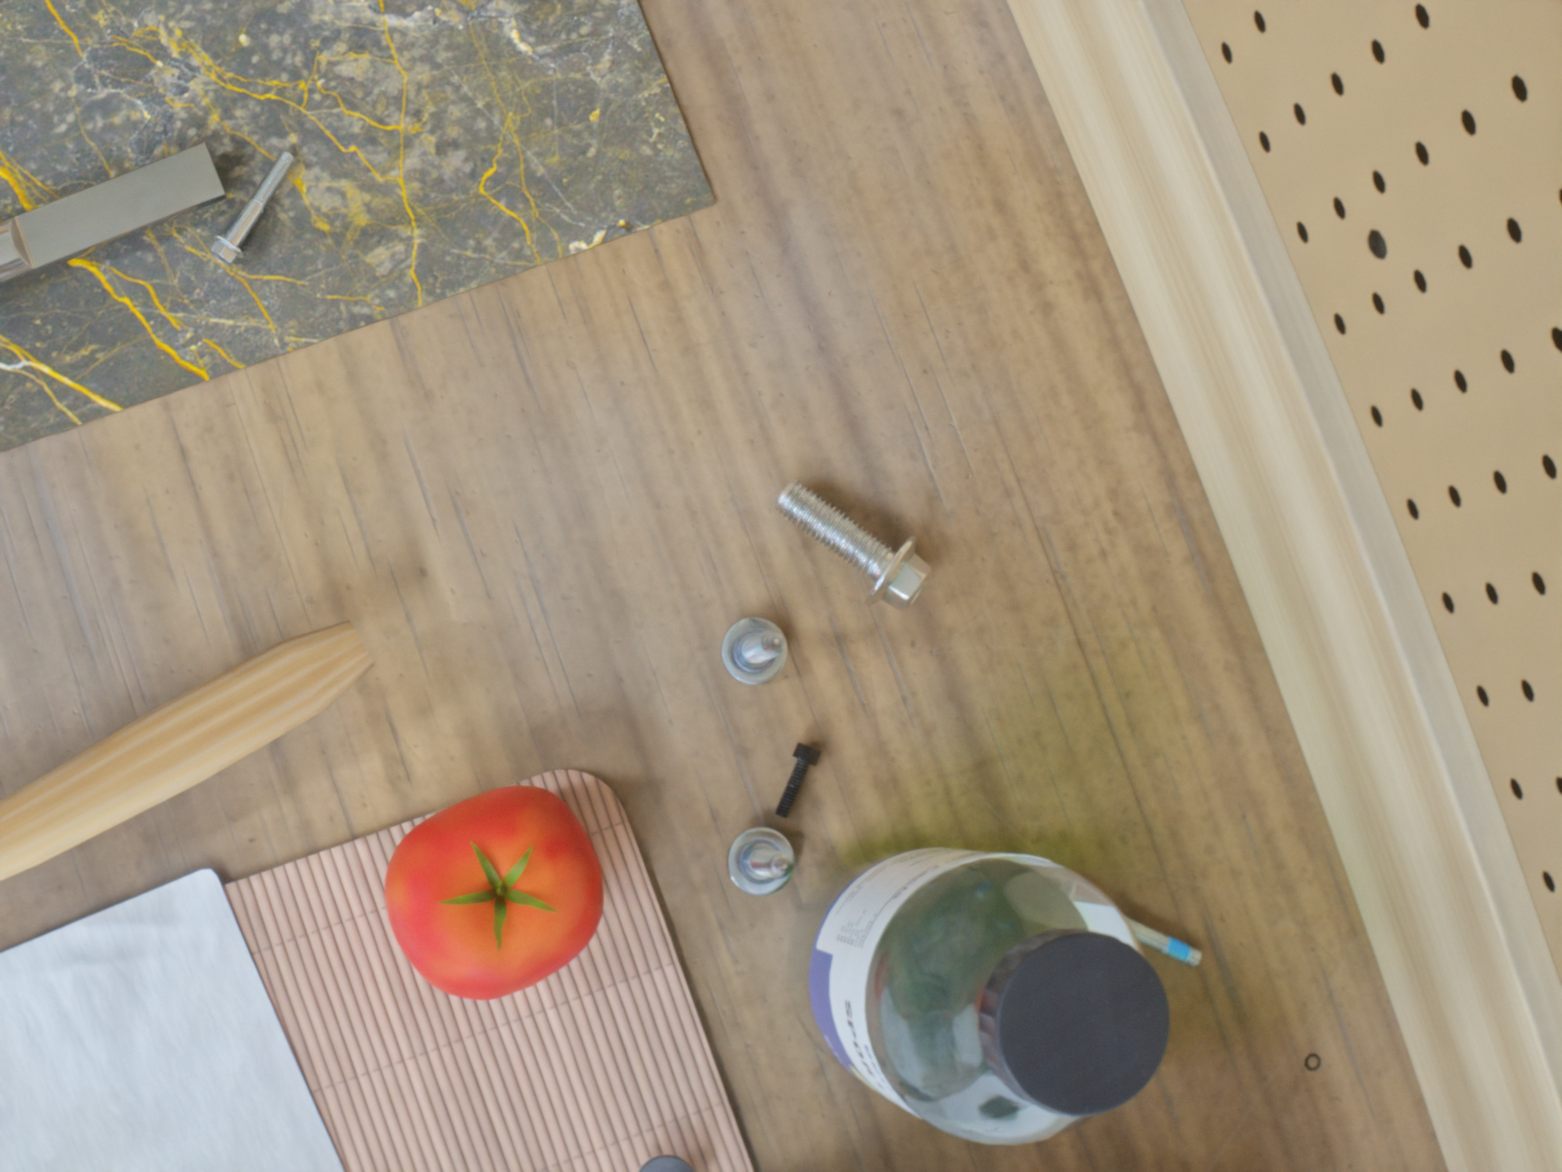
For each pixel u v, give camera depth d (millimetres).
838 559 711
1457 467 531
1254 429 661
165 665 702
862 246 733
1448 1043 641
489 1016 676
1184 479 717
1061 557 711
